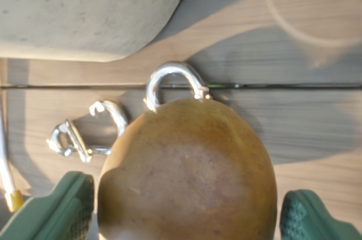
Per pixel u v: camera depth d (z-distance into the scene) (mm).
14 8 148
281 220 137
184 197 116
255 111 227
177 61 243
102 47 226
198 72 245
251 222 115
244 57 226
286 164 221
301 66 208
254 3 218
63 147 324
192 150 118
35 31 171
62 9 167
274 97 219
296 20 206
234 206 112
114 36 218
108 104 280
